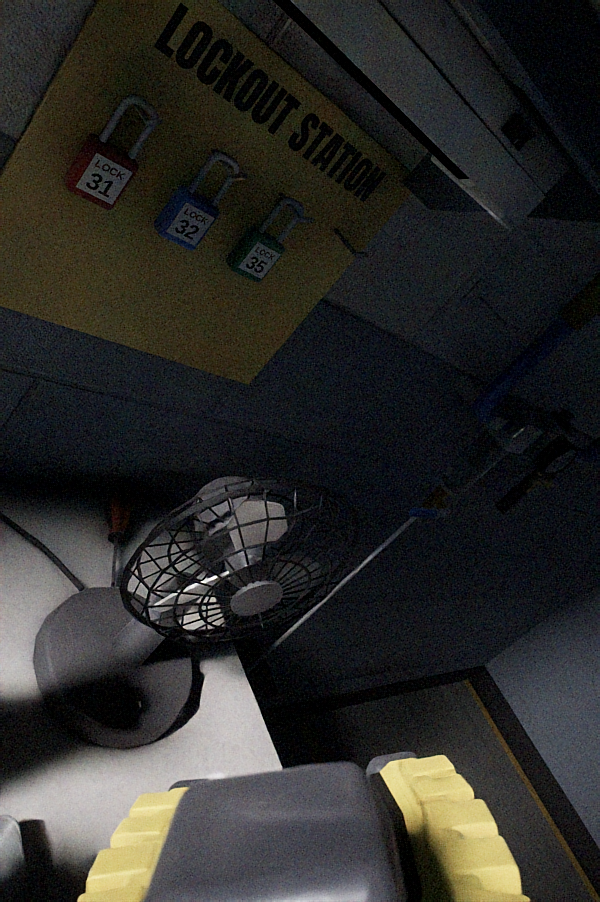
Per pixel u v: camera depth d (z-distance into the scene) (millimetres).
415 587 1589
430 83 338
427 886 109
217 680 679
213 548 525
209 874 58
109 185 480
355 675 1919
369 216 661
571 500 1655
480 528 1497
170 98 489
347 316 764
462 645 2274
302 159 578
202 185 552
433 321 848
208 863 60
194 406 756
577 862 2343
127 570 463
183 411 754
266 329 710
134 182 523
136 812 144
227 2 465
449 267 784
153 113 464
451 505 1320
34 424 666
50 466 720
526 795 2432
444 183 613
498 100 366
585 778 2392
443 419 1048
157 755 573
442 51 328
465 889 105
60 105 458
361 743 2050
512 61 315
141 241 564
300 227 631
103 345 633
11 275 532
